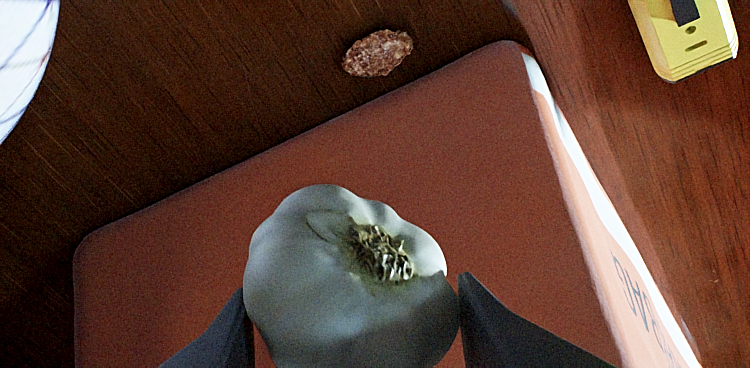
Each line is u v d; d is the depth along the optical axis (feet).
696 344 1.968
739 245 1.755
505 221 1.174
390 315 0.746
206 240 1.371
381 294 0.754
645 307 1.517
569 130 1.426
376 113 1.357
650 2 1.243
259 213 1.361
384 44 1.274
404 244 0.801
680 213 1.666
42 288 1.561
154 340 1.316
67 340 1.663
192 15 1.241
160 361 1.293
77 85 1.291
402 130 1.327
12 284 1.544
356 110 1.381
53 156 1.371
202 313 1.306
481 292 0.775
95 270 1.431
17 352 1.666
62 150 1.366
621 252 1.531
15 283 1.543
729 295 1.862
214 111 1.357
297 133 1.408
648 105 1.473
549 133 1.238
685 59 1.320
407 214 1.255
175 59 1.285
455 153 1.266
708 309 1.886
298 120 1.391
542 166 1.200
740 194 1.654
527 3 1.305
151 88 1.312
